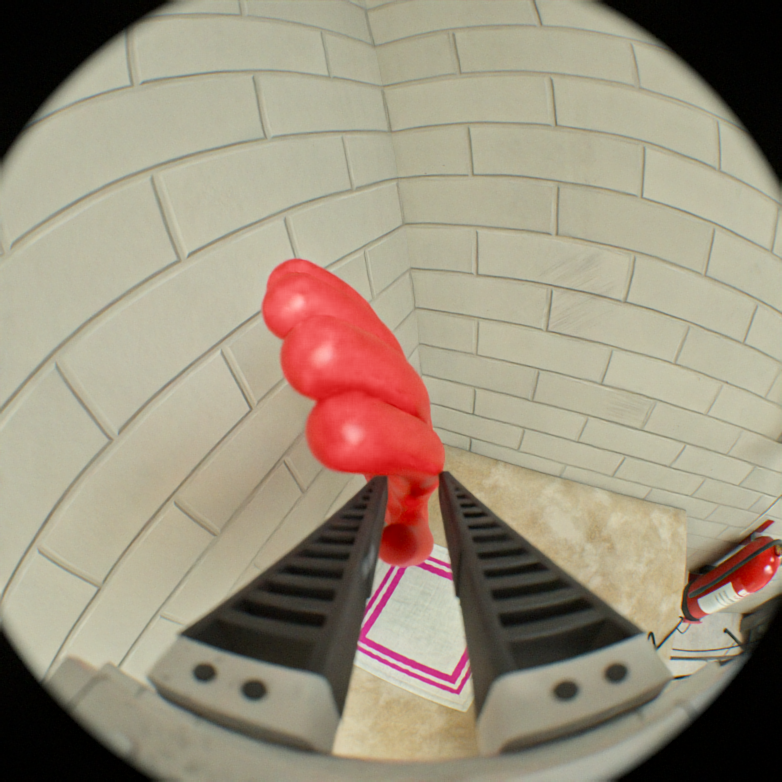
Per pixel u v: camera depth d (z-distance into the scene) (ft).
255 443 0.945
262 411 0.945
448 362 1.885
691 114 0.351
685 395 1.117
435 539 1.848
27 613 0.227
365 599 0.244
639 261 0.929
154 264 0.524
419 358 1.967
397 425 0.304
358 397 0.278
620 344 1.216
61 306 0.356
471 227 1.264
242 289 0.765
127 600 0.541
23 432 0.311
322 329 0.277
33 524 0.317
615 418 1.475
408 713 1.040
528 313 1.405
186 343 0.659
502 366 1.697
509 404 1.849
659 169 0.624
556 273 1.196
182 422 0.694
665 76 0.303
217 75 0.405
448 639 1.352
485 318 1.556
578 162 0.816
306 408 1.134
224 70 0.410
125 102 0.267
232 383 0.818
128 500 0.568
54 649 0.260
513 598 0.184
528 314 1.409
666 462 1.406
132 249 0.464
